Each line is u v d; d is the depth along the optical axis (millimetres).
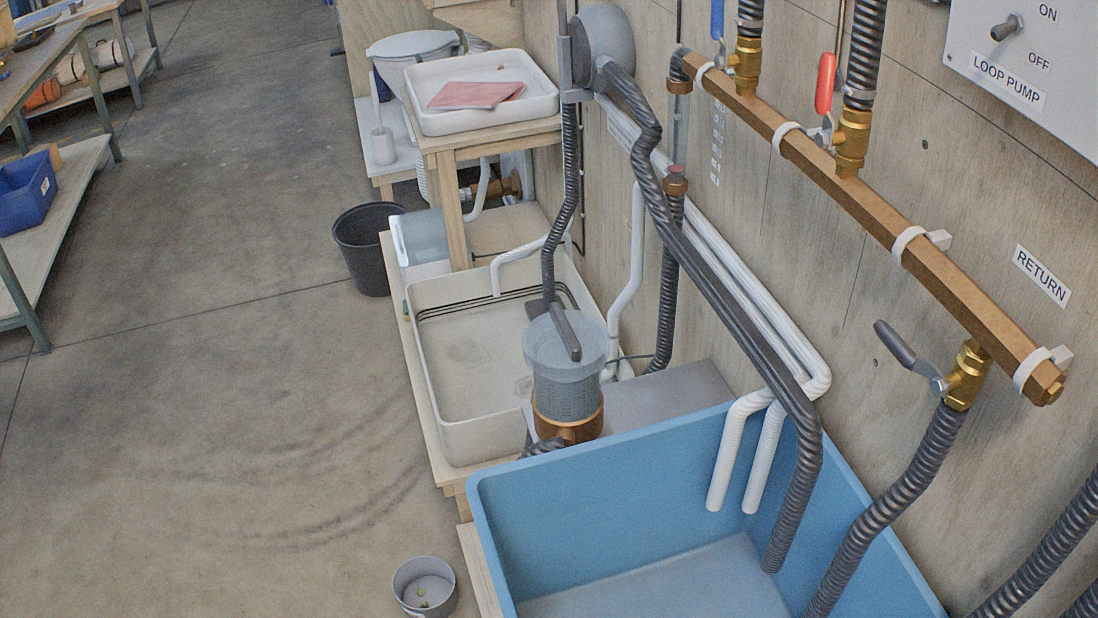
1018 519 590
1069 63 409
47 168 2975
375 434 2097
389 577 1718
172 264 2859
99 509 1870
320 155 3512
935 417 627
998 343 522
